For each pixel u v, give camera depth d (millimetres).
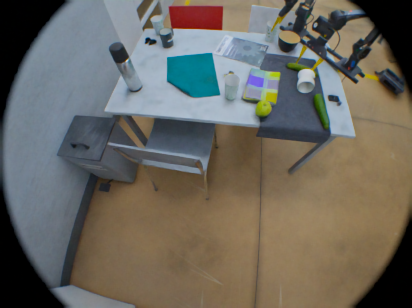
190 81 992
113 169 1209
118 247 1323
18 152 810
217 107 918
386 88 1937
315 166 1555
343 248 1277
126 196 1484
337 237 1313
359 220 1355
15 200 794
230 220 1394
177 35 1173
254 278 1226
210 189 1494
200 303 1167
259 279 1222
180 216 1413
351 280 1175
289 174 1532
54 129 1048
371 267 1196
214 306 1158
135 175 1556
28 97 830
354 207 1399
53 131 1042
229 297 1180
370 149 1609
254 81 963
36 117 906
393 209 1369
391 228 1304
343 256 1253
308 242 1310
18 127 794
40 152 961
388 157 1570
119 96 965
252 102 927
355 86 1936
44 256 984
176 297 1184
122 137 1268
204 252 1306
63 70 1043
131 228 1381
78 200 1322
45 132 982
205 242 1334
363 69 2060
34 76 841
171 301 1173
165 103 936
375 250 1247
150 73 1029
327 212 1394
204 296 1186
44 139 981
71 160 1141
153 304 1164
